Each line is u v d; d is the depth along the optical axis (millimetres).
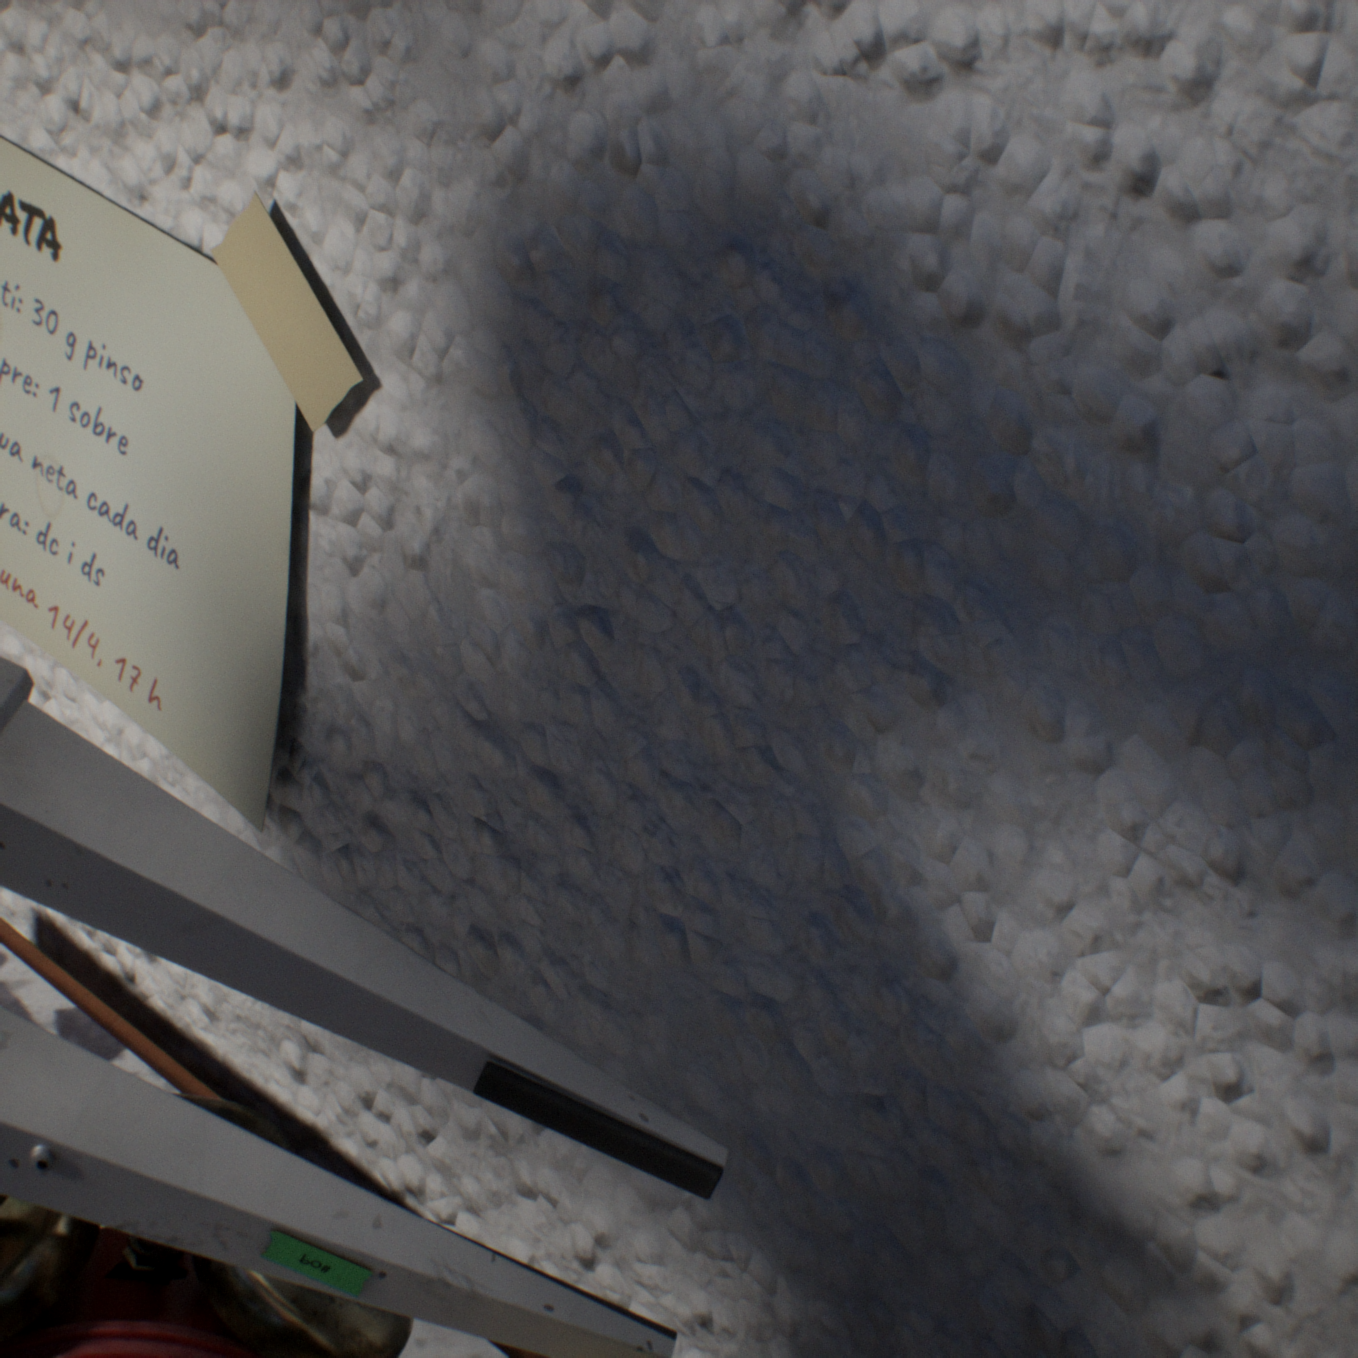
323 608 556
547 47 468
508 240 488
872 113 425
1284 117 375
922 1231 490
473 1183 577
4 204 586
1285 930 415
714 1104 518
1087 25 393
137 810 403
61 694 632
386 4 491
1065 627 429
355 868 572
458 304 501
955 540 438
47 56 566
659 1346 368
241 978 398
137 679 600
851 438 448
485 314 497
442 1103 577
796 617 467
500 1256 369
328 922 402
